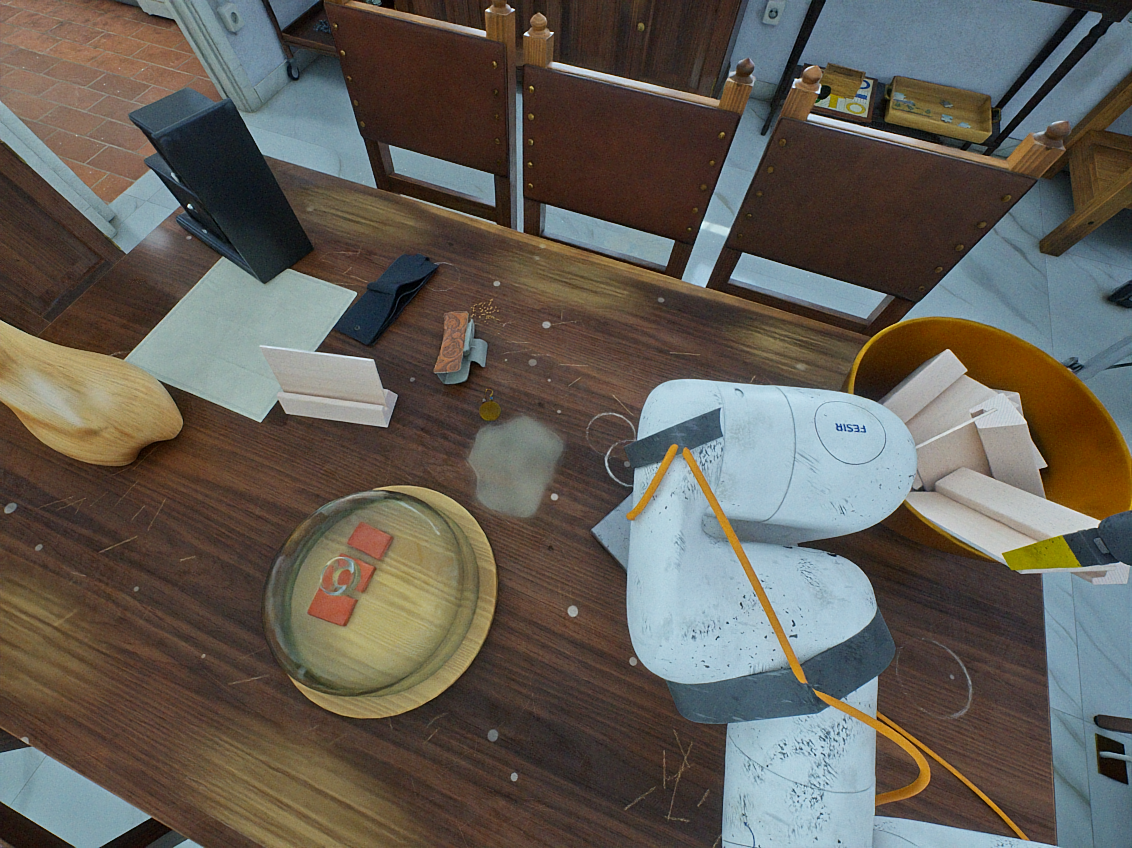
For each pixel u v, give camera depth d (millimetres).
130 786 458
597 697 495
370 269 752
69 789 1064
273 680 498
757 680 257
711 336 702
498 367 674
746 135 2130
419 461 609
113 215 1843
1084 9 1461
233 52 1989
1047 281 1764
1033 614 535
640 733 481
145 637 515
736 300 732
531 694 495
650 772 467
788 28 1996
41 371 471
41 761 1086
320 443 619
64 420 497
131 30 2463
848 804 250
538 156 820
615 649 515
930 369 544
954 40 1838
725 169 2026
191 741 474
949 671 509
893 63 1964
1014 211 1930
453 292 733
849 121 2184
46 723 480
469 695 494
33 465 601
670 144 726
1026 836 448
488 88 799
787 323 714
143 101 2195
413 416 638
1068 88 1832
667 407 283
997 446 477
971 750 478
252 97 2131
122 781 459
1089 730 1134
